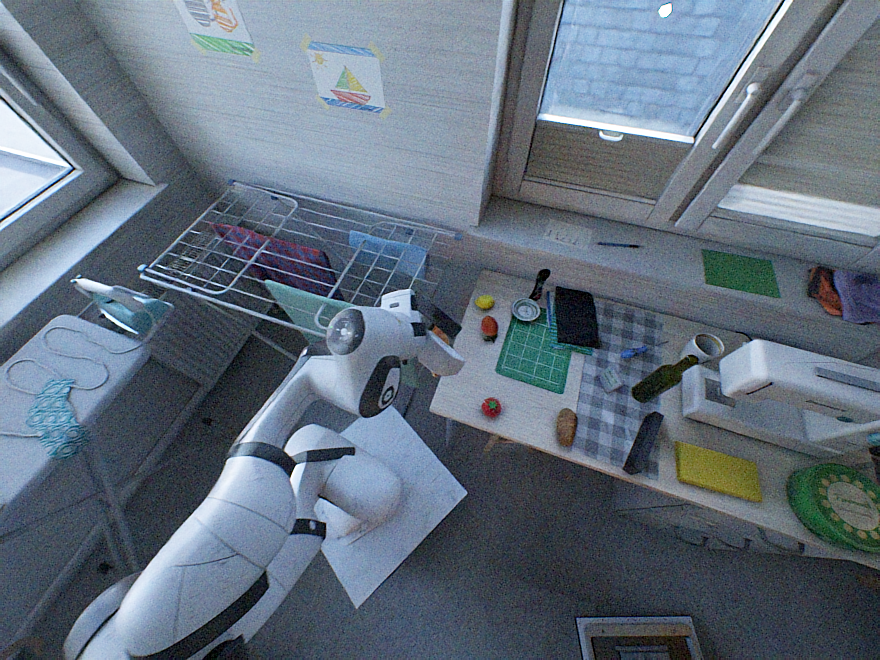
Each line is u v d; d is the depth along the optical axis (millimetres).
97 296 1022
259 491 399
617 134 927
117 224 1227
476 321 1182
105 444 1436
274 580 496
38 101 1080
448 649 1306
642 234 1126
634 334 1136
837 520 798
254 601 382
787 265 1041
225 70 1006
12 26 919
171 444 1737
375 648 1313
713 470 905
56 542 1363
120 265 1297
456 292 1531
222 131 1214
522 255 1205
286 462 464
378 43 804
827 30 653
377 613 1367
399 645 1316
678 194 996
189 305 1476
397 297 625
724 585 1380
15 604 1288
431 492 949
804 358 779
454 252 1316
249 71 982
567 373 1070
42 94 1098
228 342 1743
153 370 1546
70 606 1408
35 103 1044
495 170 1160
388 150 1039
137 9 944
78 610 1400
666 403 1015
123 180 1360
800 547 898
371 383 508
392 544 889
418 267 1176
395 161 1063
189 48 988
